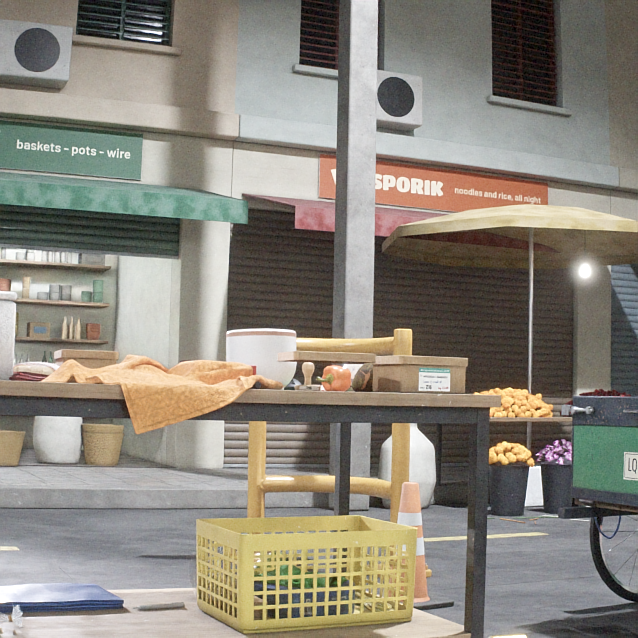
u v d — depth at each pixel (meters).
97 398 2.214
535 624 3.598
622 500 3.478
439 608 3.900
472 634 2.553
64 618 2.577
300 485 5.046
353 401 2.444
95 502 7.000
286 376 2.972
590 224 7.623
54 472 8.373
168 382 2.352
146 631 2.485
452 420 2.568
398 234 8.200
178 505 7.226
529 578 4.585
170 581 4.337
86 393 2.203
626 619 3.652
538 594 4.190
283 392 2.378
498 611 3.840
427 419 2.541
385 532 2.670
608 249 9.408
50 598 2.685
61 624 2.505
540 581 4.506
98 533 5.766
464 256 9.871
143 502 7.130
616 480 3.525
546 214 7.709
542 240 9.554
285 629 2.550
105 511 6.889
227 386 2.328
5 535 5.470
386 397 2.478
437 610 3.860
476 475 2.583
